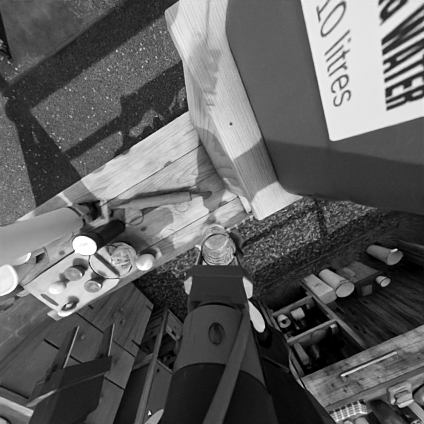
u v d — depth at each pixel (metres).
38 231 0.276
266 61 0.110
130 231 0.442
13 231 0.250
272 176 0.193
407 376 0.822
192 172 0.404
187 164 0.396
